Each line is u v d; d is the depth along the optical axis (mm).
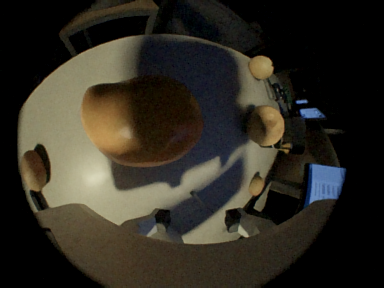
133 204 97
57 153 50
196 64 125
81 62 51
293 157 335
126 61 83
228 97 155
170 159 64
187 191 128
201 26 664
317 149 202
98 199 77
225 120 152
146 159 53
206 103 134
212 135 141
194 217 138
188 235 137
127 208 93
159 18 537
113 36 573
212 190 149
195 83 125
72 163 63
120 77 83
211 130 140
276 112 109
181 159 122
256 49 1853
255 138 142
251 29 568
